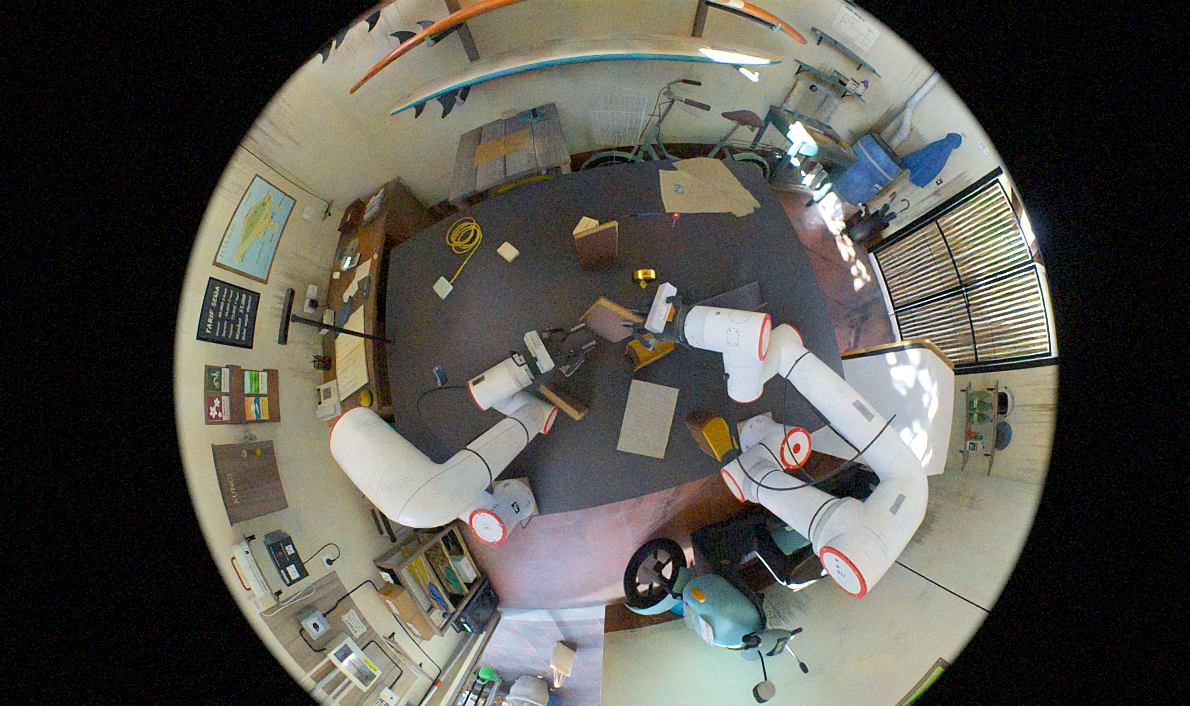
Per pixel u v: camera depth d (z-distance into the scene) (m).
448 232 0.827
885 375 0.686
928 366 0.461
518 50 0.370
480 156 0.838
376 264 0.828
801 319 0.811
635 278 0.747
